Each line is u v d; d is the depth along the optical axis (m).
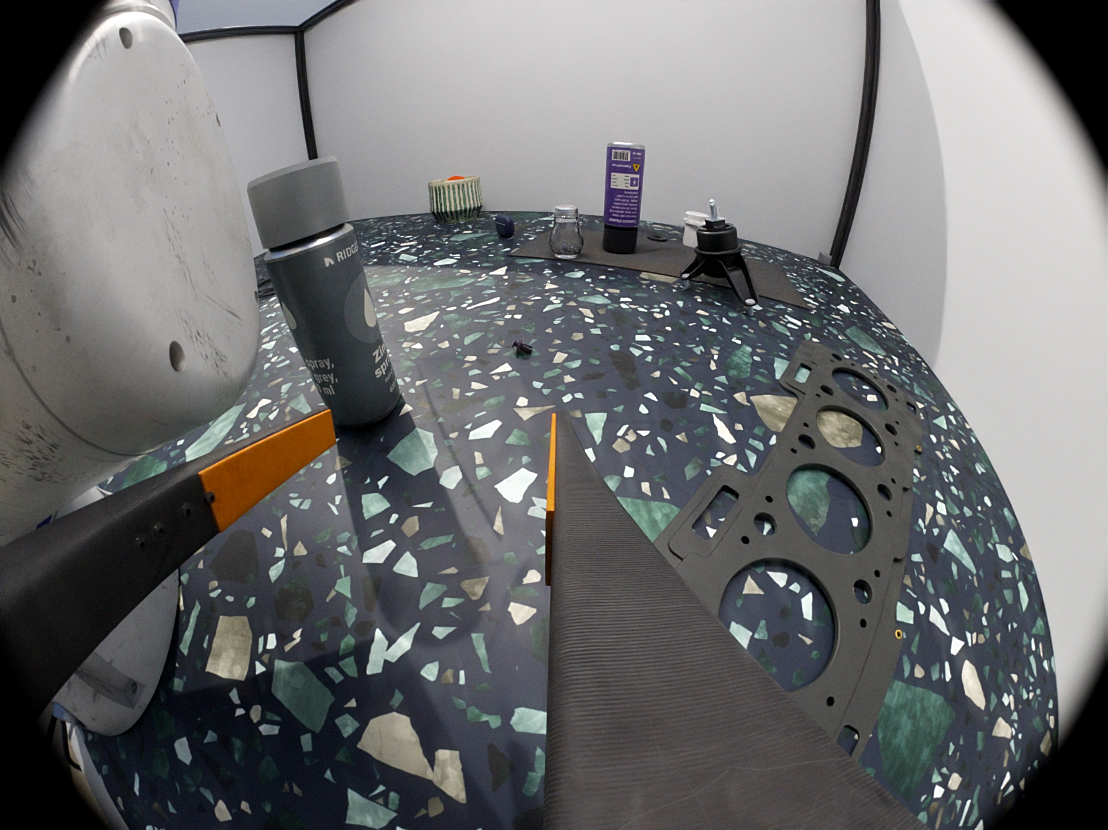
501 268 0.535
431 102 0.781
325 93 0.794
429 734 0.112
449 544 0.190
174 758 0.055
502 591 0.170
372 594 0.163
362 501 0.210
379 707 0.119
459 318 0.401
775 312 0.433
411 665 0.137
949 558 0.145
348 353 0.217
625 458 0.238
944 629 0.110
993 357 0.210
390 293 0.478
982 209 0.188
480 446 0.248
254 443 0.066
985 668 0.074
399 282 0.512
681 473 0.227
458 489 0.219
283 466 0.075
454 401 0.285
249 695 0.106
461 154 0.885
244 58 0.488
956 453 0.221
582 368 0.319
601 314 0.403
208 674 0.105
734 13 0.398
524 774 0.101
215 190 0.081
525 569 0.180
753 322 0.403
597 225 0.792
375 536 0.191
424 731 0.113
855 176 0.531
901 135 0.333
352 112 0.841
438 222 0.879
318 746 0.097
